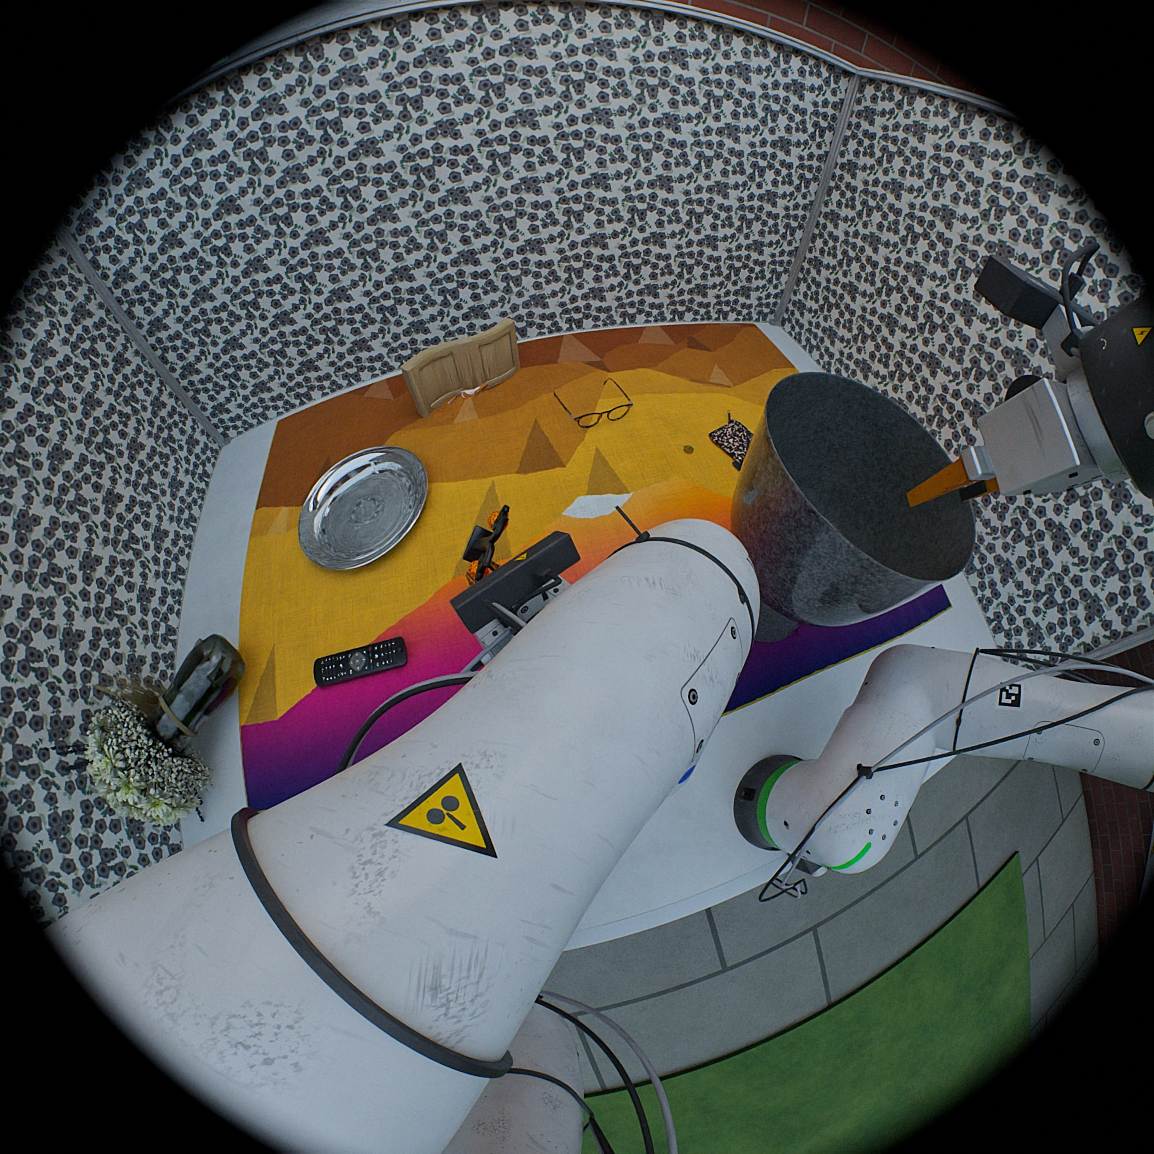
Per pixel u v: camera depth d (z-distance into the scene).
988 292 0.107
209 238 0.384
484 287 0.788
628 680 0.132
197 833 0.446
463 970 0.057
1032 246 0.244
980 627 0.630
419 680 0.596
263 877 0.052
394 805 0.082
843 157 0.485
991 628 0.620
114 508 0.447
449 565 0.678
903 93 0.239
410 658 0.610
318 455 0.800
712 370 0.916
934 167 0.315
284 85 0.203
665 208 0.675
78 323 0.270
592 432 0.807
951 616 0.642
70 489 0.328
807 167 0.551
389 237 0.589
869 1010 0.720
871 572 0.292
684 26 0.250
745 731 0.567
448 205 0.568
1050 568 0.445
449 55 0.266
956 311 0.476
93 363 0.338
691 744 0.143
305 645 0.613
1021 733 0.219
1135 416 0.055
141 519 0.528
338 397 0.890
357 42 0.187
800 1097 0.565
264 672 0.588
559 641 0.143
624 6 0.214
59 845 0.177
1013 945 0.682
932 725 0.278
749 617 0.202
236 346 0.637
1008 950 0.678
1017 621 0.544
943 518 0.361
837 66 0.274
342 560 0.652
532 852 0.086
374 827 0.075
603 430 0.810
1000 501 0.542
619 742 0.118
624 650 0.140
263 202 0.387
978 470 0.159
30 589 0.239
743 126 0.465
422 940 0.057
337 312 0.701
